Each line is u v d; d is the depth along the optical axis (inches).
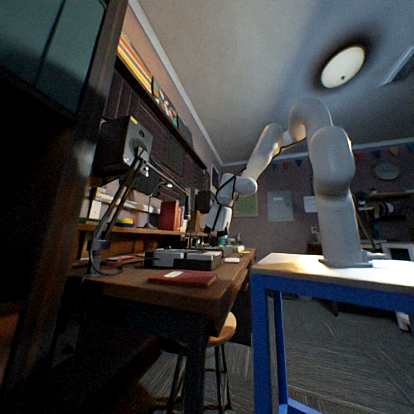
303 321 57.55
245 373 34.97
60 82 10.87
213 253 20.33
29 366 8.79
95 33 13.43
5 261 10.54
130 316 15.09
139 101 38.67
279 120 75.02
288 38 44.25
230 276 15.79
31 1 9.75
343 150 15.23
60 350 21.98
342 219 16.27
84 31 12.56
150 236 40.88
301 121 21.00
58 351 21.76
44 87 10.04
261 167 24.60
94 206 27.00
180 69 53.02
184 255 21.91
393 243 54.52
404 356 41.09
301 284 11.93
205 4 38.10
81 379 24.45
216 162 107.08
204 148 84.54
